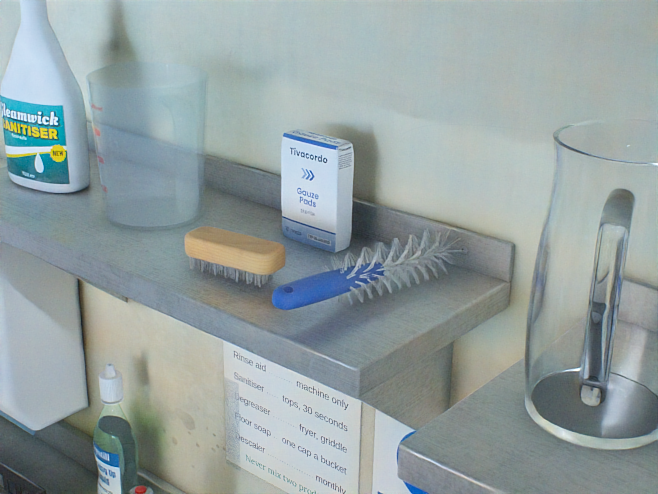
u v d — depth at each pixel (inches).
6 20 51.04
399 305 32.83
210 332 32.91
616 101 30.53
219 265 35.70
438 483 24.69
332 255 36.74
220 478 49.95
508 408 26.89
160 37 43.57
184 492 52.47
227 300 32.97
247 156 42.05
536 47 31.80
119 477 50.79
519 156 33.34
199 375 48.66
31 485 49.72
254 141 41.52
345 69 37.22
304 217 37.34
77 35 47.45
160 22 43.29
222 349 46.88
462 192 35.29
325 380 29.88
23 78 41.41
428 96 35.09
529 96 32.46
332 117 38.31
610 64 30.32
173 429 51.48
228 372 46.95
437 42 34.21
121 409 54.25
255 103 40.85
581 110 31.39
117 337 52.50
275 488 47.22
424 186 36.33
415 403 36.42
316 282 31.63
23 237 39.09
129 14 44.51
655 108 29.78
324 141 35.95
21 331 51.11
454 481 24.32
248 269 33.60
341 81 37.51
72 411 55.25
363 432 42.13
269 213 40.82
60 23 48.07
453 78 34.20
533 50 31.90
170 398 50.86
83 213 40.47
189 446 50.95
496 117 33.51
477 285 34.43
